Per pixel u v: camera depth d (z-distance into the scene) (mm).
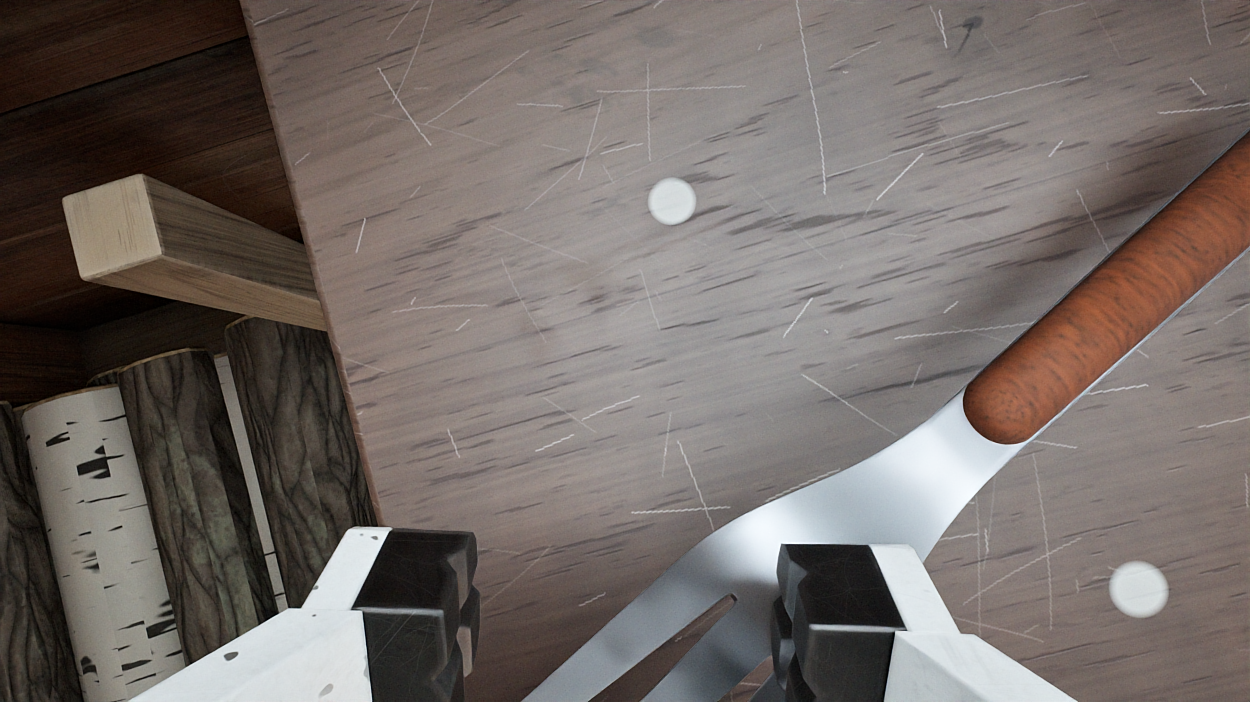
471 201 194
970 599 180
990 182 185
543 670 187
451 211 195
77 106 500
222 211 413
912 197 186
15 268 729
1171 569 177
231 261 407
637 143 192
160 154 590
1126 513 179
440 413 192
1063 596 179
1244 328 179
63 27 427
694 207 190
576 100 194
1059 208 184
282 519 731
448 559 92
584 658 94
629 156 192
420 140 196
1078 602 178
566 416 190
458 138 196
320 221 197
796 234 188
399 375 193
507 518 189
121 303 912
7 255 696
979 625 180
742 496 185
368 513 747
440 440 192
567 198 193
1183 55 183
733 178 190
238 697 72
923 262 185
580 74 194
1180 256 115
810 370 186
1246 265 180
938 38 188
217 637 728
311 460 726
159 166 608
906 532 107
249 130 592
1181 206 120
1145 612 177
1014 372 107
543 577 188
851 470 110
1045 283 183
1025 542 180
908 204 186
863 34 189
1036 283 183
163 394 746
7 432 783
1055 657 178
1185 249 116
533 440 190
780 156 189
